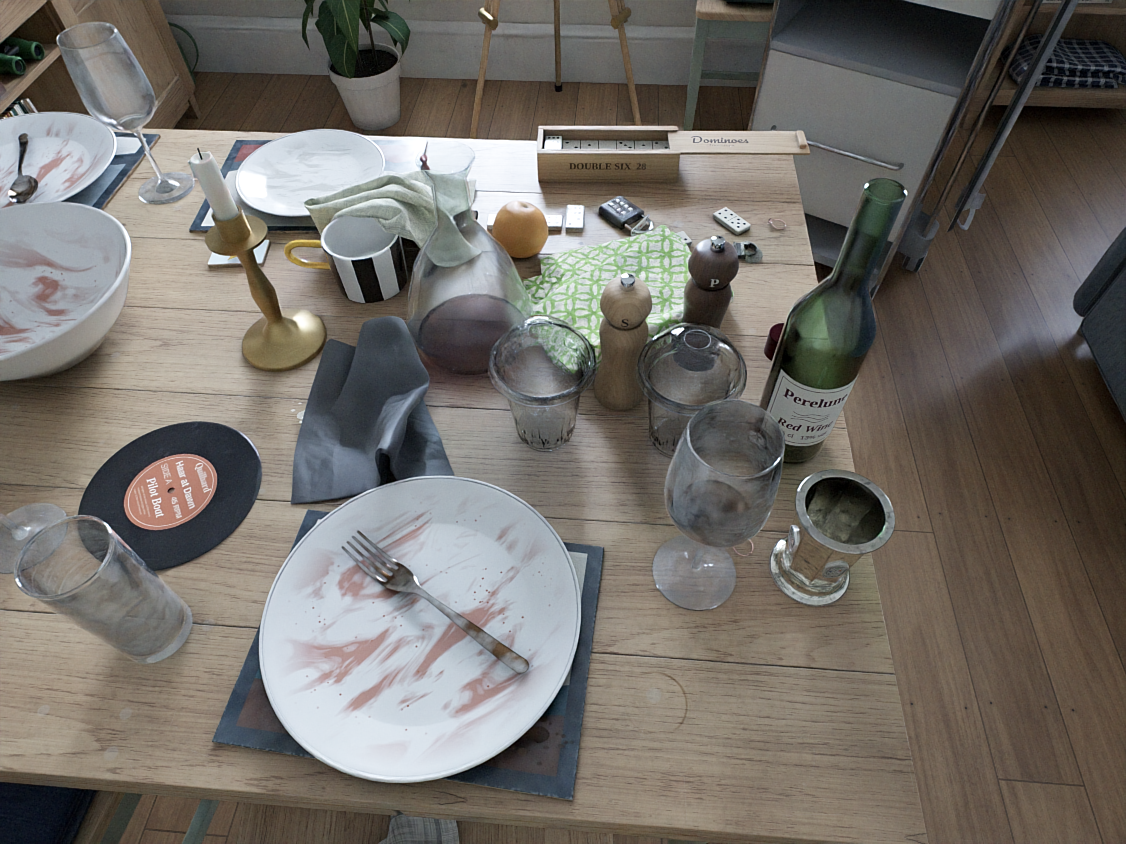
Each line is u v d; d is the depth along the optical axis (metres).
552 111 2.540
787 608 0.635
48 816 0.786
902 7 1.665
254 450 0.742
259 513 0.699
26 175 0.992
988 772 1.249
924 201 2.208
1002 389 1.760
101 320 0.754
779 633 0.622
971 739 1.282
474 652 0.604
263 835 0.799
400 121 2.512
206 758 0.567
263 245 0.931
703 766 0.559
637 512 0.695
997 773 1.248
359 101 2.377
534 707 0.561
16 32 1.896
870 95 1.550
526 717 0.556
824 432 0.685
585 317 0.810
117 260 0.831
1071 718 1.301
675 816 0.539
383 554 0.654
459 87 2.645
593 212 0.974
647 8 2.454
